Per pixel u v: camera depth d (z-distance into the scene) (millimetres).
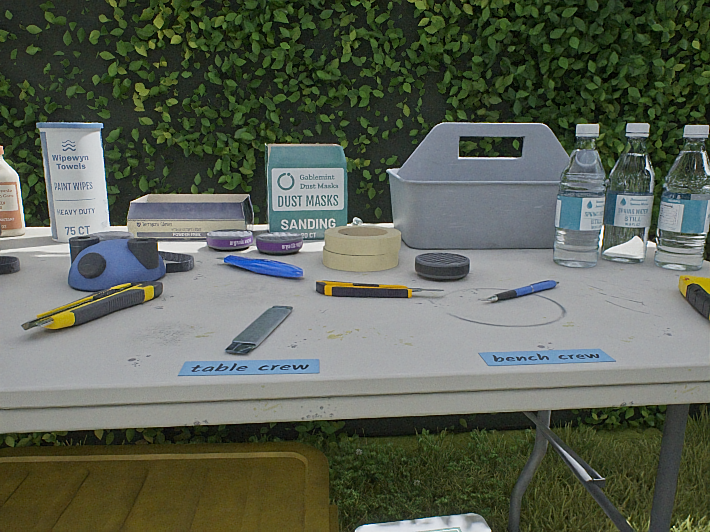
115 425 491
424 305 690
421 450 1697
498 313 663
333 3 1485
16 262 823
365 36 1498
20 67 1447
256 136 1544
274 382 492
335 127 1559
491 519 1394
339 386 499
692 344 574
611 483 1535
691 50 1586
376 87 1545
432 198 960
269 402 501
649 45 1580
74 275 738
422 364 522
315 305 687
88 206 1023
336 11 1490
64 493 883
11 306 675
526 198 970
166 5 1447
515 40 1508
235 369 507
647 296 733
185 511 845
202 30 1469
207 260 904
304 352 548
